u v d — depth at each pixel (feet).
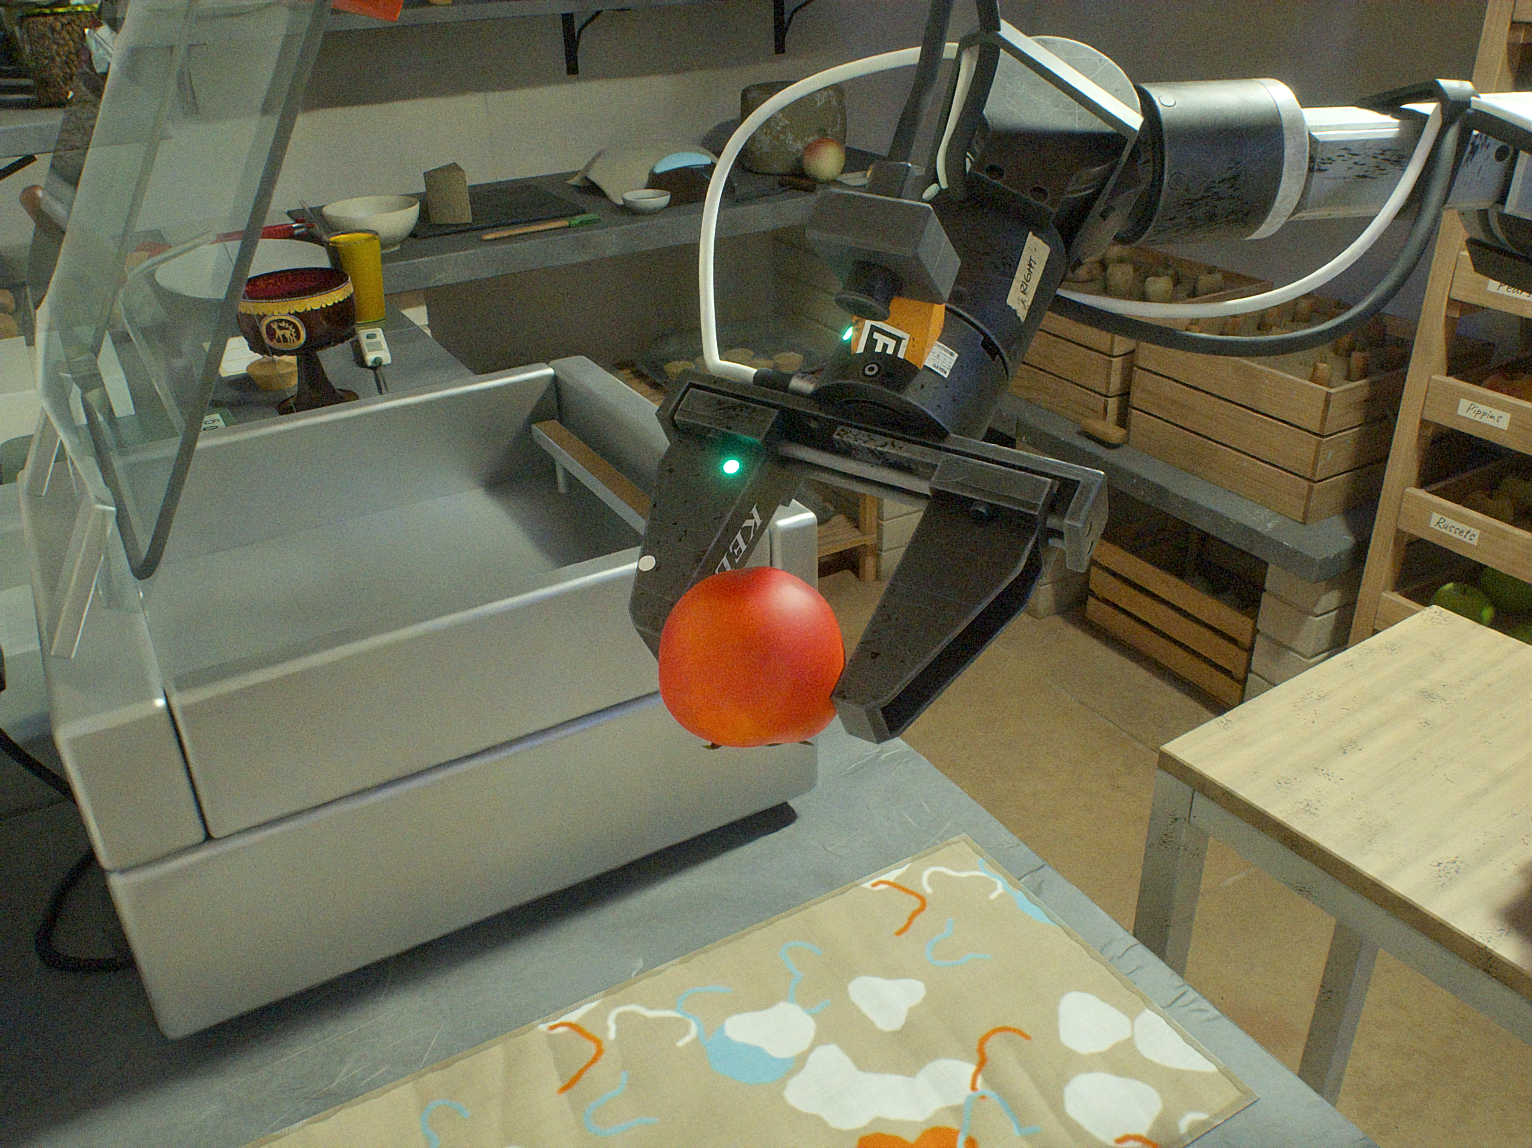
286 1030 2.063
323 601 2.481
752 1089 1.932
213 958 1.944
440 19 6.663
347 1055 2.014
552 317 8.713
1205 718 7.661
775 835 2.453
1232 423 6.875
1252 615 7.366
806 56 8.888
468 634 1.943
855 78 9.152
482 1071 1.976
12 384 4.370
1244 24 8.121
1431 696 2.766
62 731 1.694
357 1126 1.893
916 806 2.517
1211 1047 1.978
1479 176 1.564
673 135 8.626
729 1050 1.998
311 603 2.475
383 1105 1.925
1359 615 6.287
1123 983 2.094
